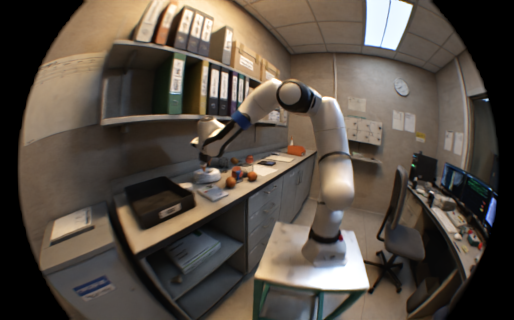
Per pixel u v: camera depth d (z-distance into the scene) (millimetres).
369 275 923
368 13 616
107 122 334
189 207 566
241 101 964
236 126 532
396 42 821
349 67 1747
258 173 1085
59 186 239
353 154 1901
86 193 410
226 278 954
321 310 634
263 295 807
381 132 1608
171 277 560
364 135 1768
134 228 387
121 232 609
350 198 357
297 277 445
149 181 679
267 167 1250
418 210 911
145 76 597
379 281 749
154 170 794
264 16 1152
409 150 1511
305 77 2200
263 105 500
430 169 1134
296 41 1702
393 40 822
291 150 1880
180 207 527
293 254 565
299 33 1464
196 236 859
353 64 1691
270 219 1155
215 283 892
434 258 562
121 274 311
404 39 661
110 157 538
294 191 1614
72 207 315
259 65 1084
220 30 680
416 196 990
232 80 836
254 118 533
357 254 512
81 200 377
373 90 1649
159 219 447
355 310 618
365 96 1755
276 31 1481
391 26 603
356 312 596
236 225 904
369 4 473
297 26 1299
